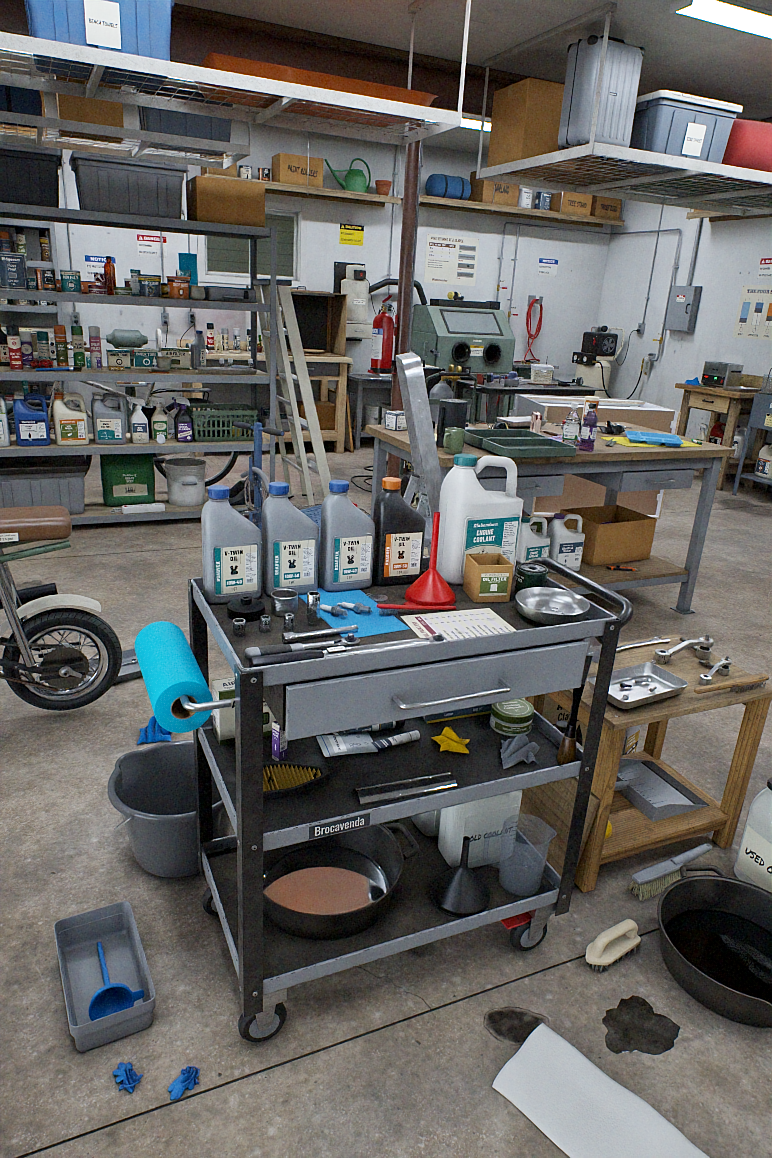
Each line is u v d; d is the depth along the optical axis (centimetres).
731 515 599.2
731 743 276.2
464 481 164.1
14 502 449.9
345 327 709.7
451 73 482.0
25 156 393.4
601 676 154.2
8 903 186.2
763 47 418.4
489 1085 149.8
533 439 329.7
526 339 853.5
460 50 454.1
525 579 163.2
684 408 712.7
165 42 312.9
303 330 733.9
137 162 412.9
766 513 612.3
